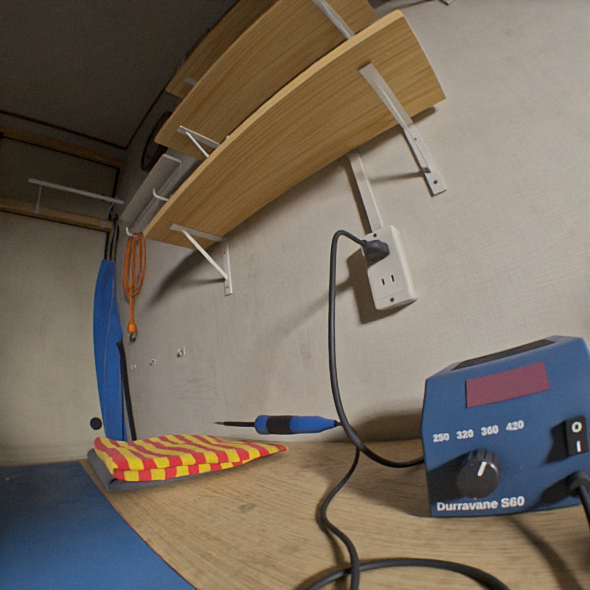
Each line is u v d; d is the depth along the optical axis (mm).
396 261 328
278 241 496
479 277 282
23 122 1028
